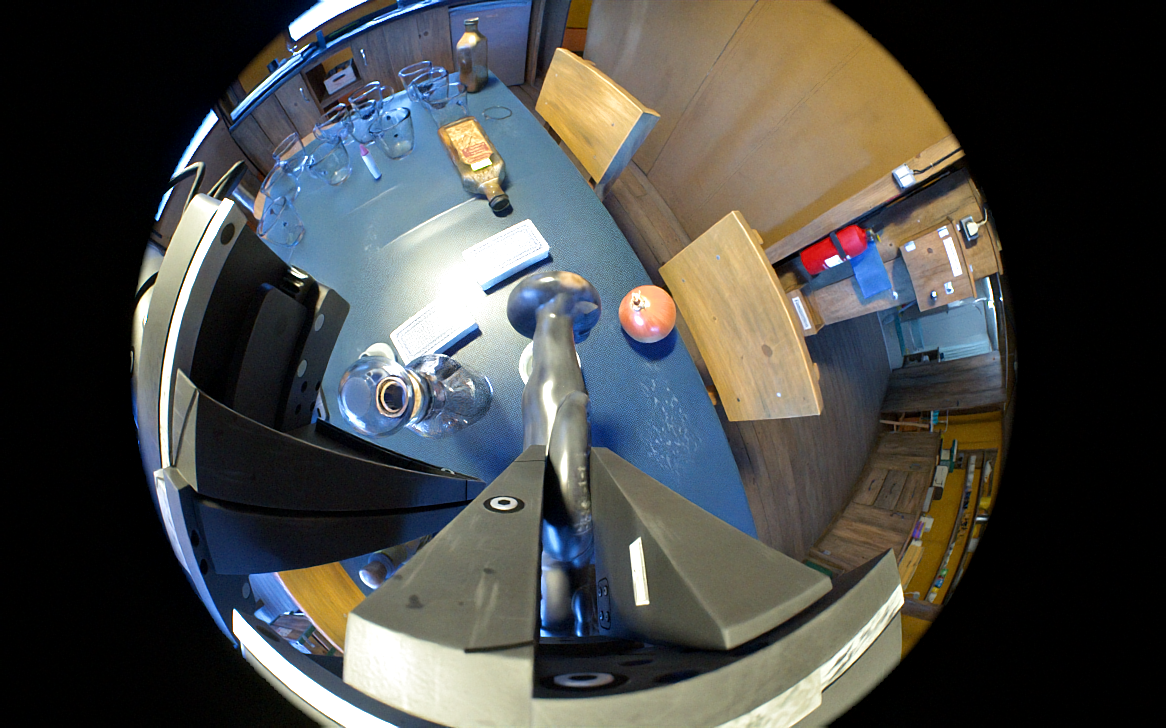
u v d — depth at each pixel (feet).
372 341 1.095
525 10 2.042
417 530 0.205
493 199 1.175
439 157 1.254
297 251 1.032
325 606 0.659
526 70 4.088
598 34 2.320
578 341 0.630
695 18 1.180
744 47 1.158
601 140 1.546
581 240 1.322
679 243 4.385
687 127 2.920
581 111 1.503
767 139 2.016
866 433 5.132
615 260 1.333
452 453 1.109
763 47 0.971
